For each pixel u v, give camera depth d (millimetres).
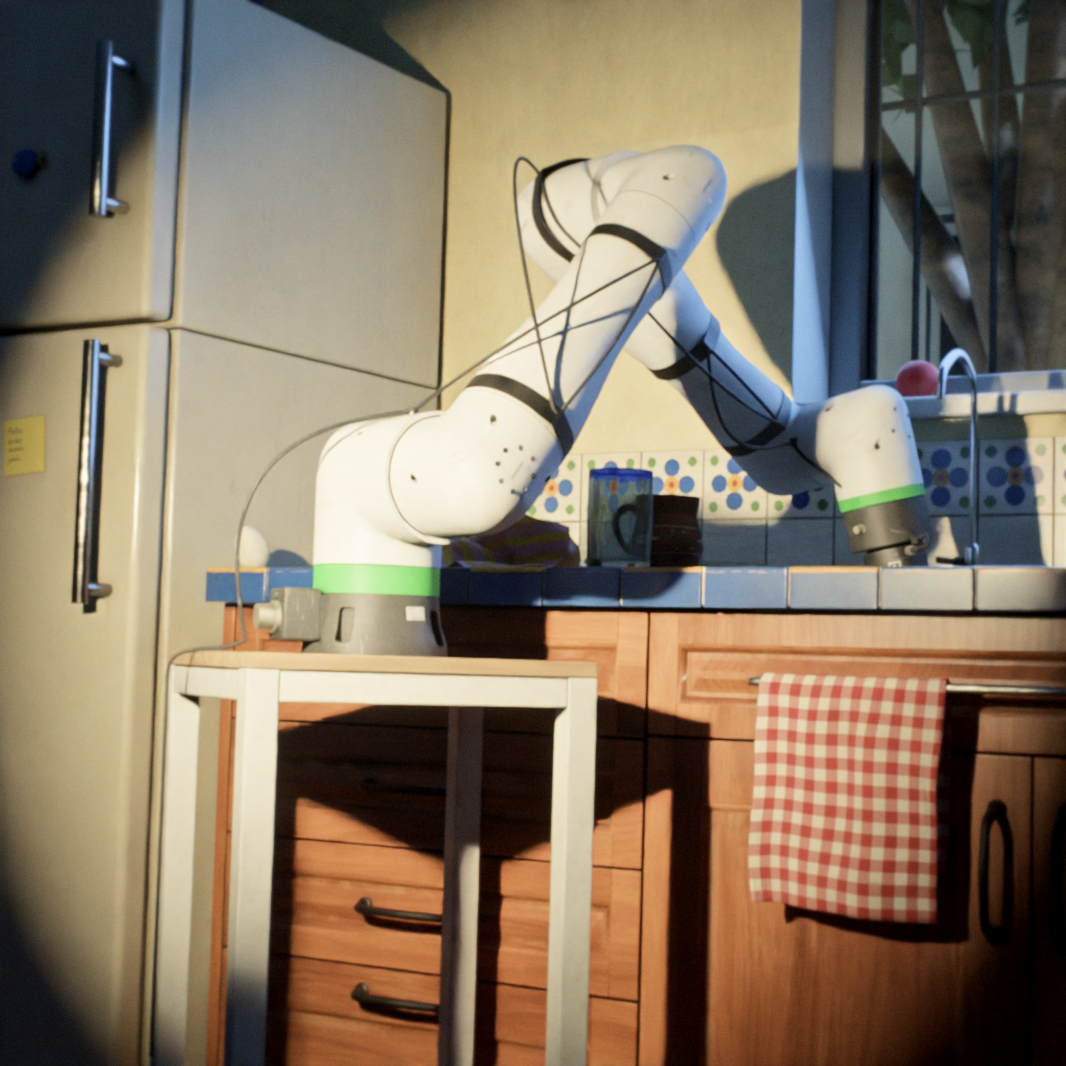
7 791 2586
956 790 2019
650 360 2313
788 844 2050
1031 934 1974
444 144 3105
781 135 2829
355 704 2438
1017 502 2590
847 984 2068
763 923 2124
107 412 2540
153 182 2534
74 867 2511
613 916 2222
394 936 2382
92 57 2603
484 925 2316
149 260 2527
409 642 2003
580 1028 1958
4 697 2602
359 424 2063
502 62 3101
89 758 2512
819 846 2025
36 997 2530
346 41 3274
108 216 2566
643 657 2226
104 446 2539
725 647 2173
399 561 2011
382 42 3233
